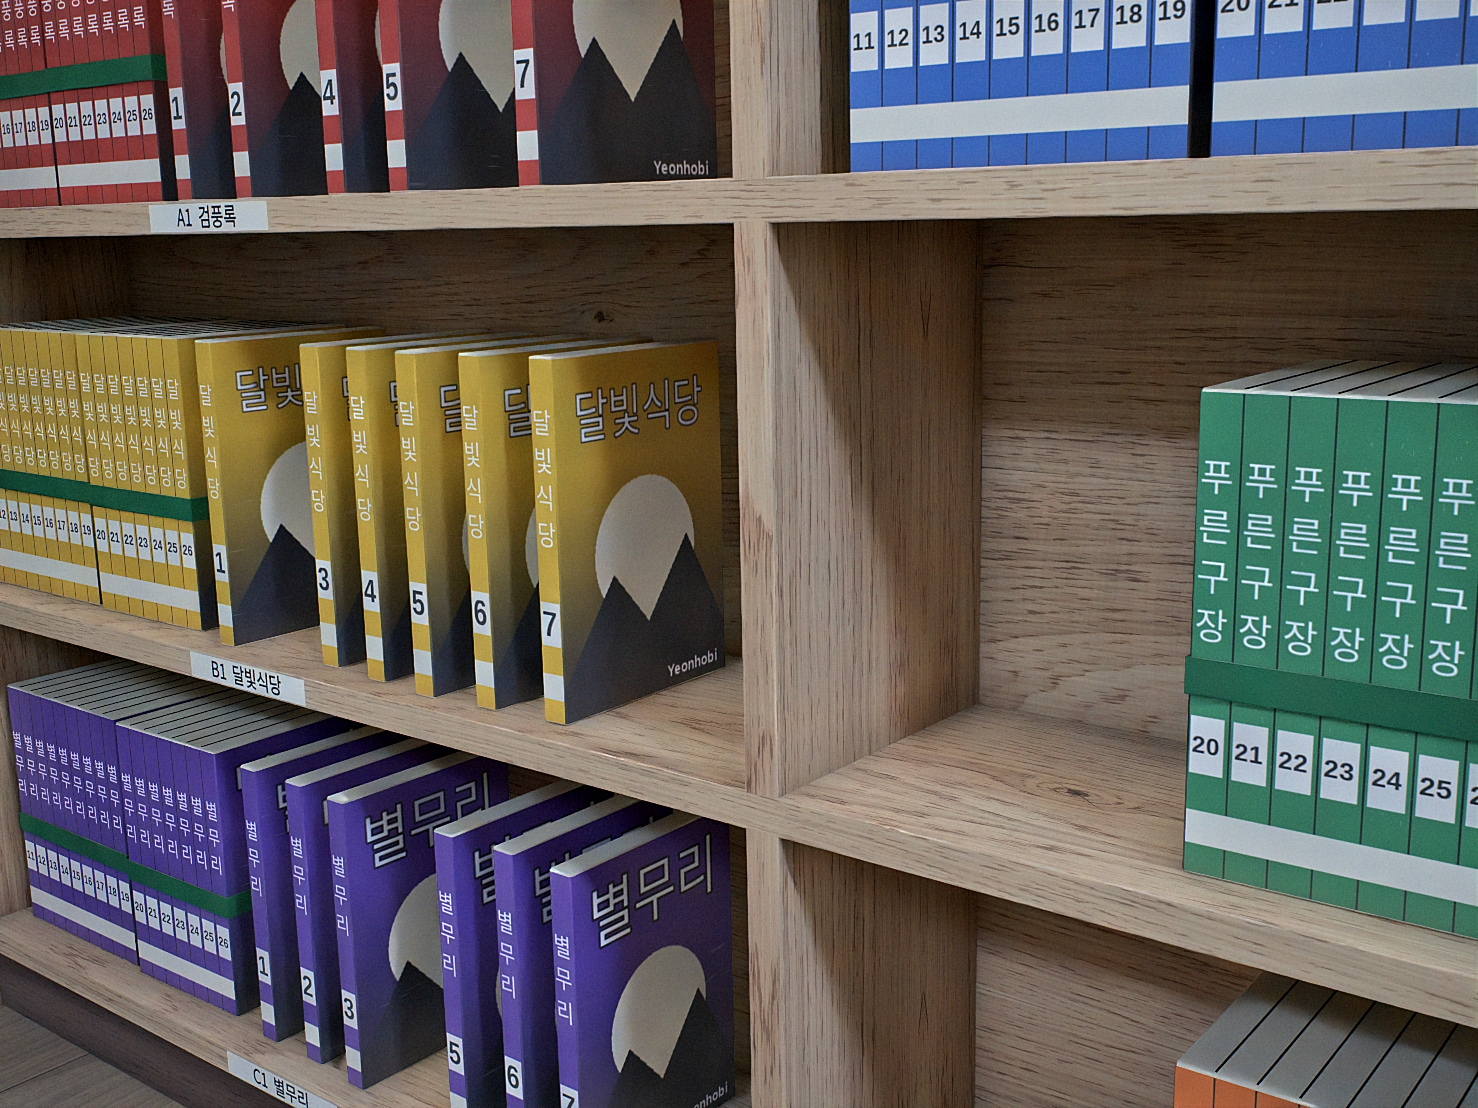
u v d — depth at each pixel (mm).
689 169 822
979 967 851
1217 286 708
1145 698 764
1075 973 814
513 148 848
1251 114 541
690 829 884
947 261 751
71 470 1069
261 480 961
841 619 715
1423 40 505
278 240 1117
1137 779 705
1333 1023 648
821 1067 743
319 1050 988
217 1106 1051
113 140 967
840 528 707
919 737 769
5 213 1009
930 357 749
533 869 856
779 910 703
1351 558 546
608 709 819
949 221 749
